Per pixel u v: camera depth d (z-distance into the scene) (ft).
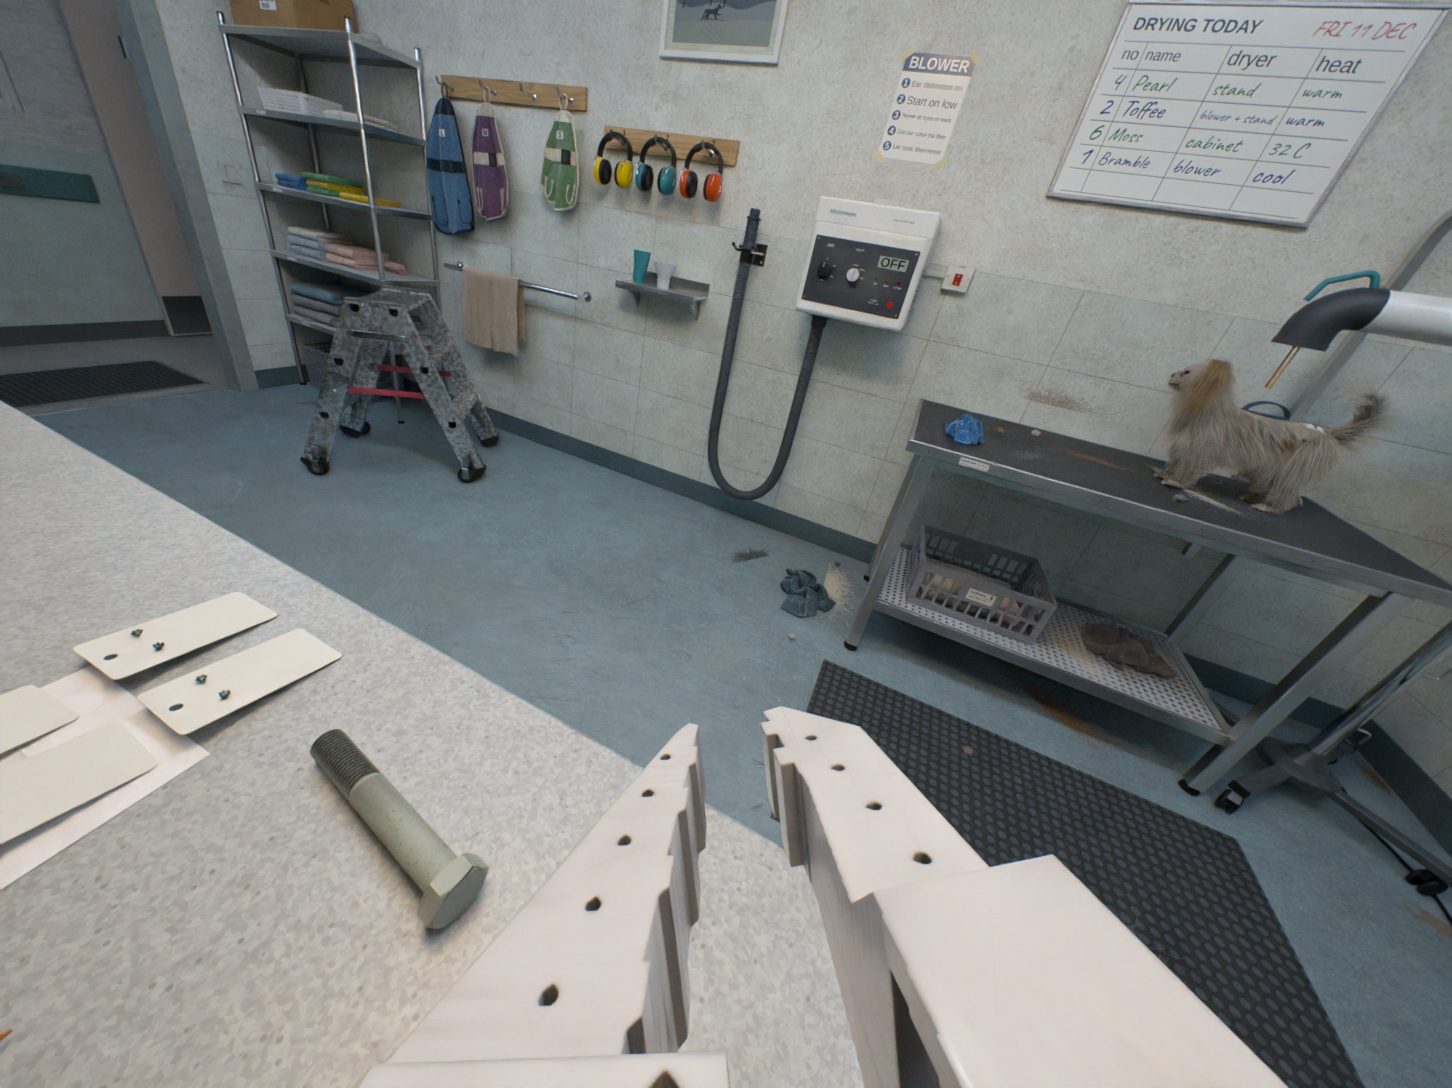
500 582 5.732
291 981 0.699
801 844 0.265
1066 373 5.558
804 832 0.254
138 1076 0.607
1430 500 4.743
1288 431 4.011
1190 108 4.428
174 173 7.592
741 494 7.413
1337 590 5.280
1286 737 5.589
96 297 10.036
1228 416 4.084
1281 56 4.116
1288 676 4.098
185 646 1.106
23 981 0.659
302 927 0.750
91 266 9.844
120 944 0.703
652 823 0.227
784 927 0.849
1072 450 5.033
